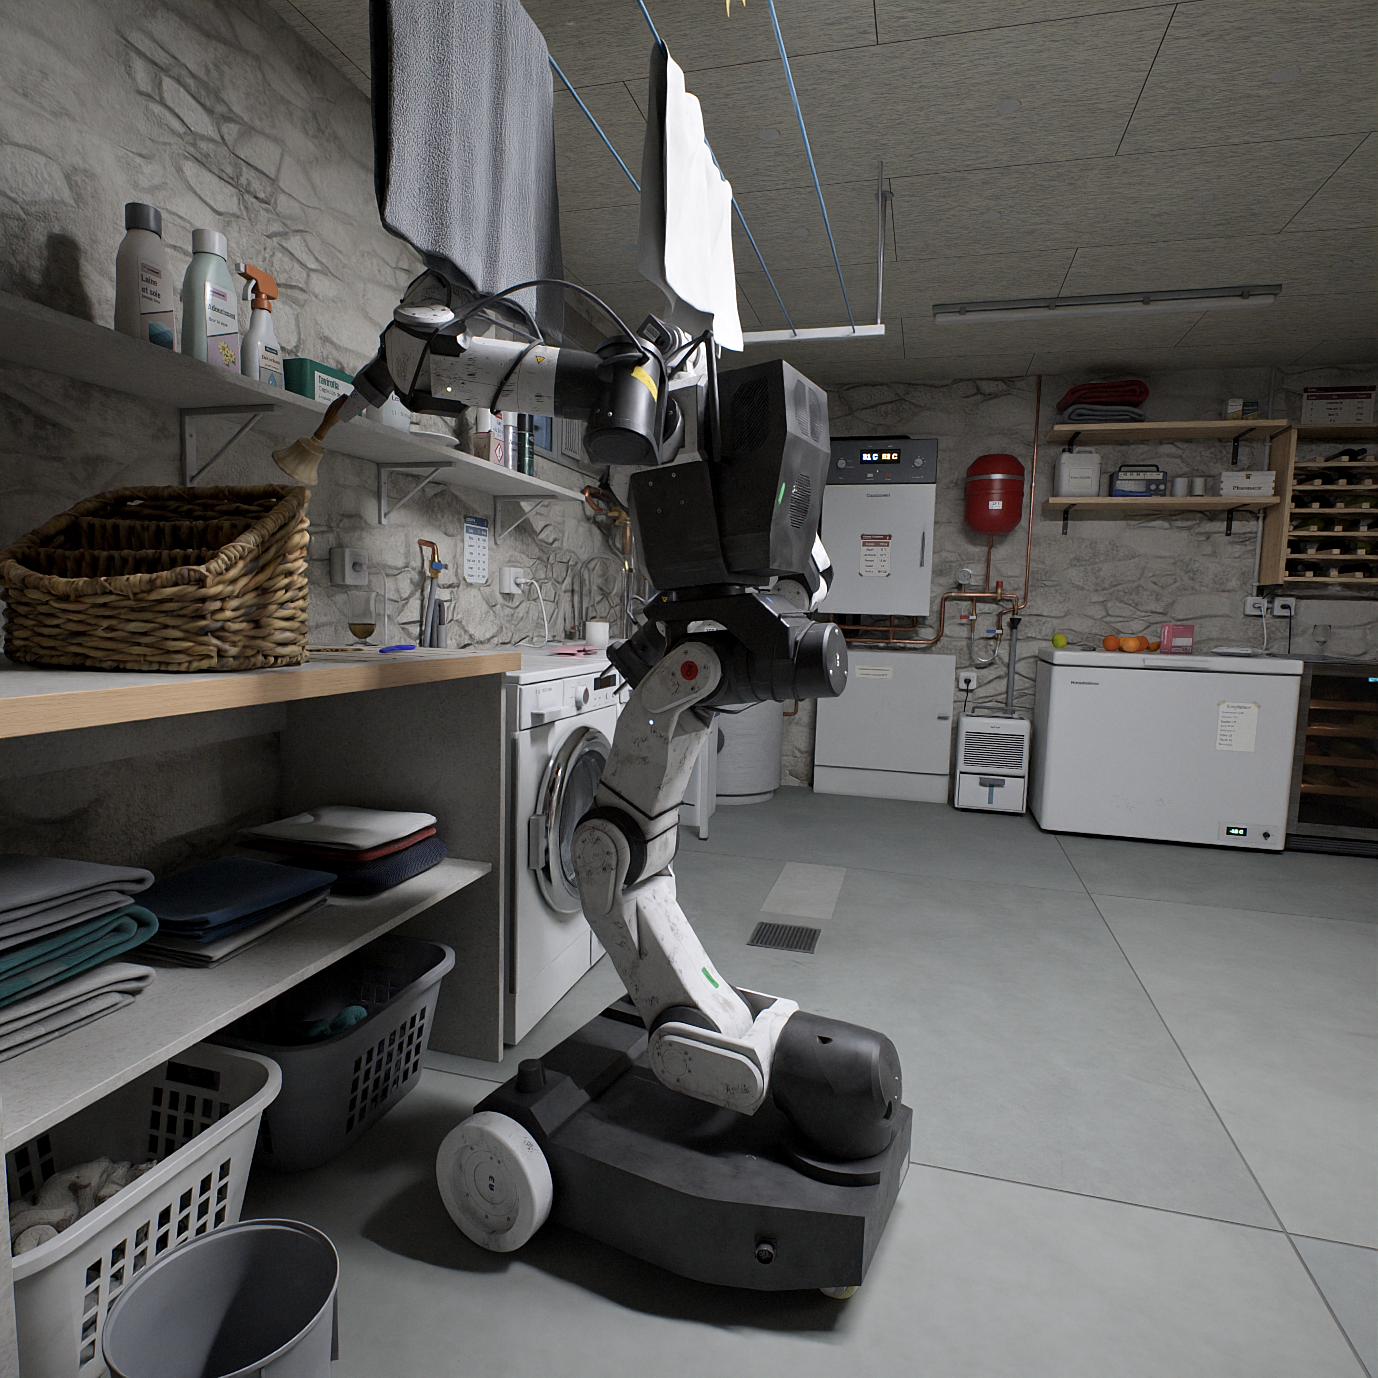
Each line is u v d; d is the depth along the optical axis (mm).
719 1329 1174
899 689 4539
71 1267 991
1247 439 4147
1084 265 2999
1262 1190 1494
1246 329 3590
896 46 1870
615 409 1103
